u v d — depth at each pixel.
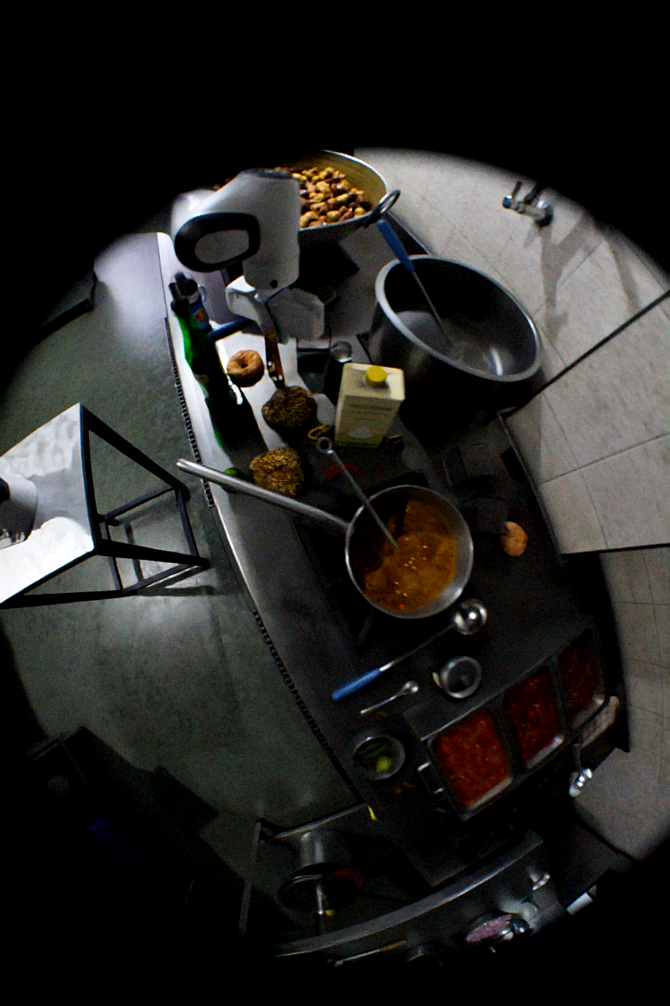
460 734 0.513
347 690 0.554
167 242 0.525
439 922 0.530
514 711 0.548
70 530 0.457
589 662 0.613
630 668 0.665
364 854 1.195
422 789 0.592
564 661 0.597
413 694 0.603
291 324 0.401
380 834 1.225
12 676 0.919
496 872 0.584
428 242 0.632
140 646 1.165
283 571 0.566
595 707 0.583
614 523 0.475
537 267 0.430
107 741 1.060
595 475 0.477
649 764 0.614
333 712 0.566
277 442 0.577
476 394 0.519
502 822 0.712
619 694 0.700
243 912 0.606
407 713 0.582
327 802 1.294
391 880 1.316
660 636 0.543
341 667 0.576
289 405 0.547
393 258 0.680
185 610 1.231
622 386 0.341
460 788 0.507
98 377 1.152
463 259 0.581
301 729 1.304
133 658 1.150
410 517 0.519
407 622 0.599
